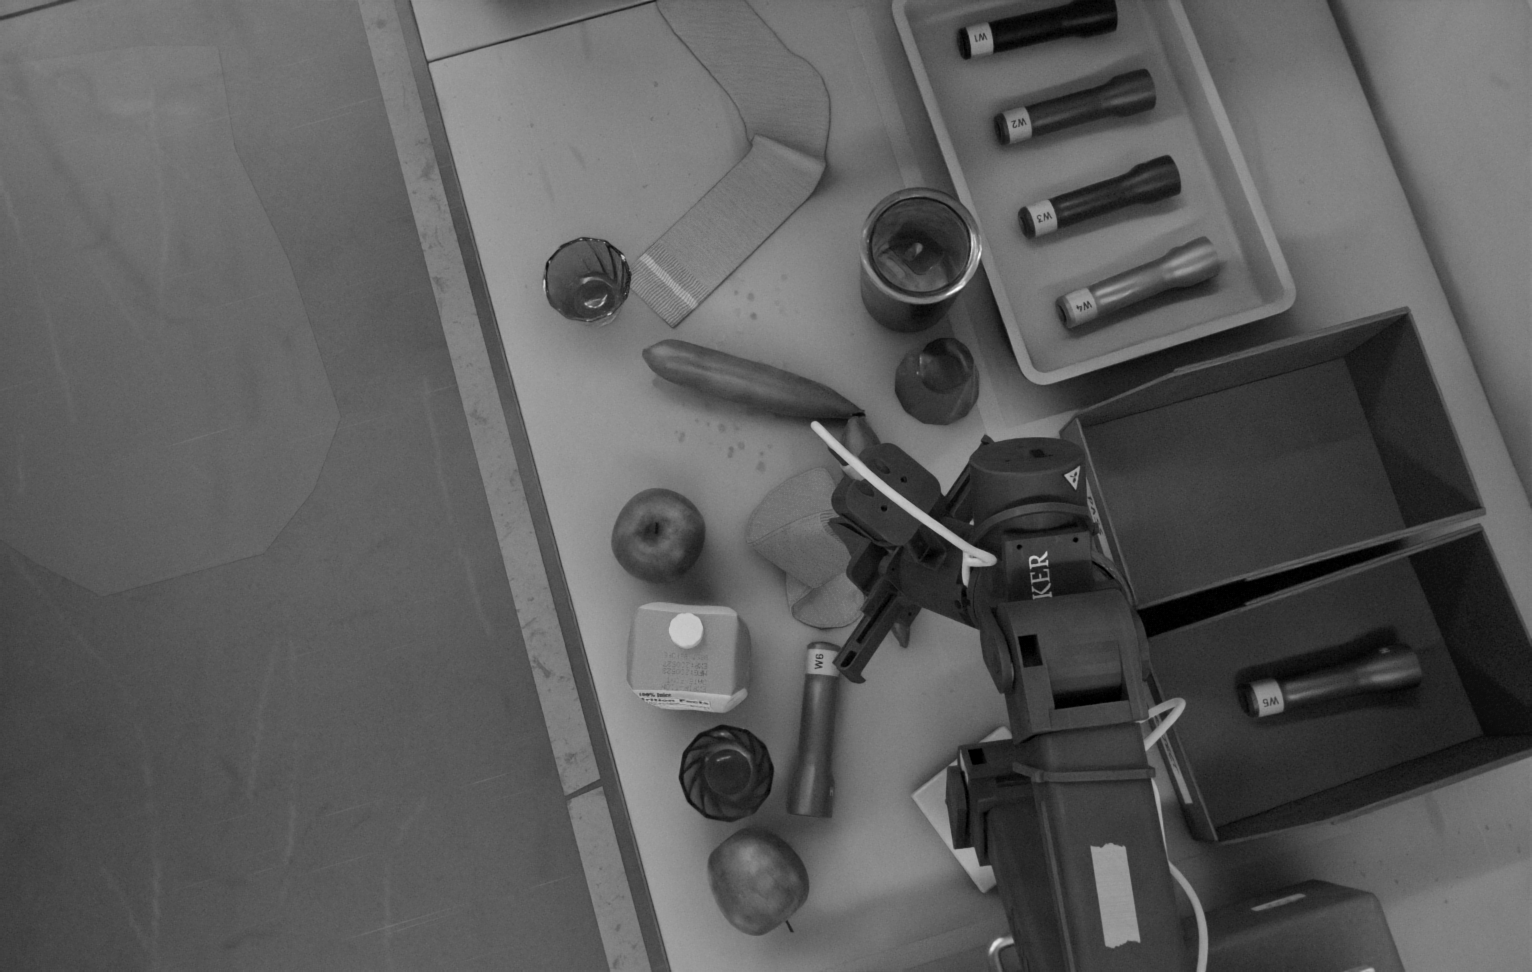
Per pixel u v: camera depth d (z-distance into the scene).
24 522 1.921
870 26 1.183
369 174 2.013
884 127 1.166
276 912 1.822
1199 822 1.024
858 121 1.167
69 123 2.031
